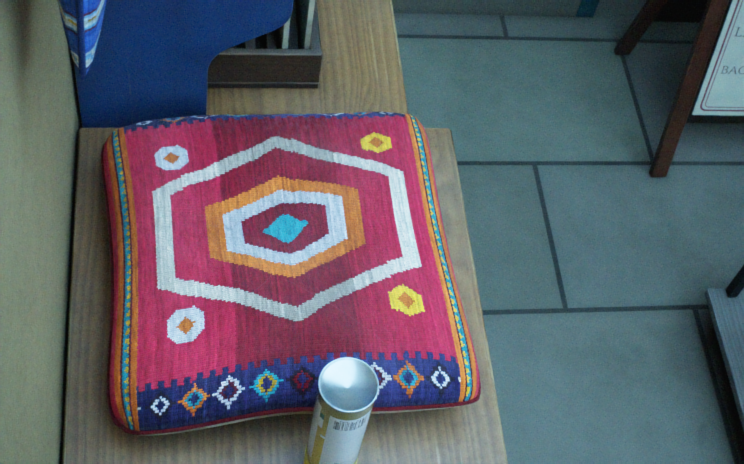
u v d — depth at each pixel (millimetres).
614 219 2610
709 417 2356
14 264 933
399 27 2859
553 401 2333
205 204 1271
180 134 1328
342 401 1052
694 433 2331
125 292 1213
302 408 1206
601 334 2436
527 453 2262
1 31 877
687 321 2481
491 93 2775
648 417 2339
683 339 2454
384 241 1261
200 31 1367
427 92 2752
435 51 2829
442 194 1460
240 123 1340
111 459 1213
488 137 2698
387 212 1282
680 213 2643
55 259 1220
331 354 1189
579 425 2310
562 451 2274
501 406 2313
